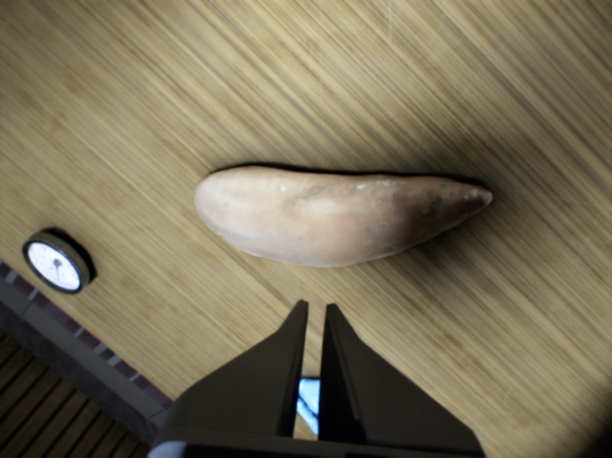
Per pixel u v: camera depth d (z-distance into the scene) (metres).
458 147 0.359
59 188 0.535
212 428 0.110
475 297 0.423
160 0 0.378
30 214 0.578
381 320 0.475
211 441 0.106
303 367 0.554
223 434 0.108
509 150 0.347
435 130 0.358
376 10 0.329
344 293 0.473
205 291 0.542
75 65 0.439
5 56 0.462
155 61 0.409
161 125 0.442
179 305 0.572
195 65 0.398
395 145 0.375
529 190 0.358
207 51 0.388
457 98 0.341
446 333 0.456
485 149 0.353
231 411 0.116
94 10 0.403
